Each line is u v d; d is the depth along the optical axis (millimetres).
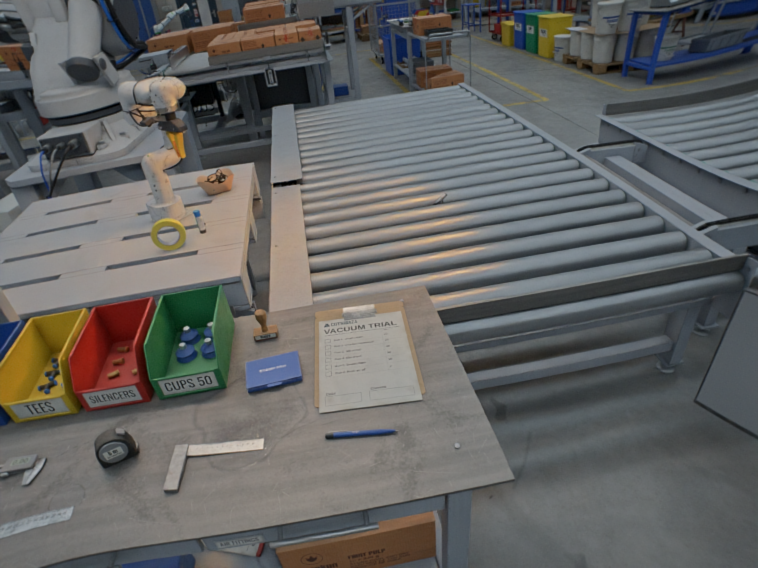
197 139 5029
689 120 2911
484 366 2176
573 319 1549
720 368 1646
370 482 829
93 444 965
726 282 1567
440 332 1129
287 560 1192
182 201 2178
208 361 1130
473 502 1651
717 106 3040
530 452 1785
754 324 1497
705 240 1753
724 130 2680
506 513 1602
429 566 1279
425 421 923
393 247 1984
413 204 2335
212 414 1001
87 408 1040
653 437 1760
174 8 12359
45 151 2812
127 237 1946
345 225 2205
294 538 857
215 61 3897
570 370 1912
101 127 3043
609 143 2623
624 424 1827
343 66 8771
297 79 5142
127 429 991
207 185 2143
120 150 2963
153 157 1875
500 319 1533
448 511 945
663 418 1822
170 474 874
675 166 2515
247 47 3884
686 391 1913
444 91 3999
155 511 825
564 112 5107
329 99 4509
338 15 13042
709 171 2235
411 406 957
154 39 4631
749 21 7708
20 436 1003
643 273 1526
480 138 2947
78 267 1770
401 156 2917
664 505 1544
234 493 841
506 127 3070
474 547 1520
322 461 876
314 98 5217
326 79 4406
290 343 1159
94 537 792
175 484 855
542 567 1437
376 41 8336
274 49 3911
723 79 5519
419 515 1204
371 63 8701
